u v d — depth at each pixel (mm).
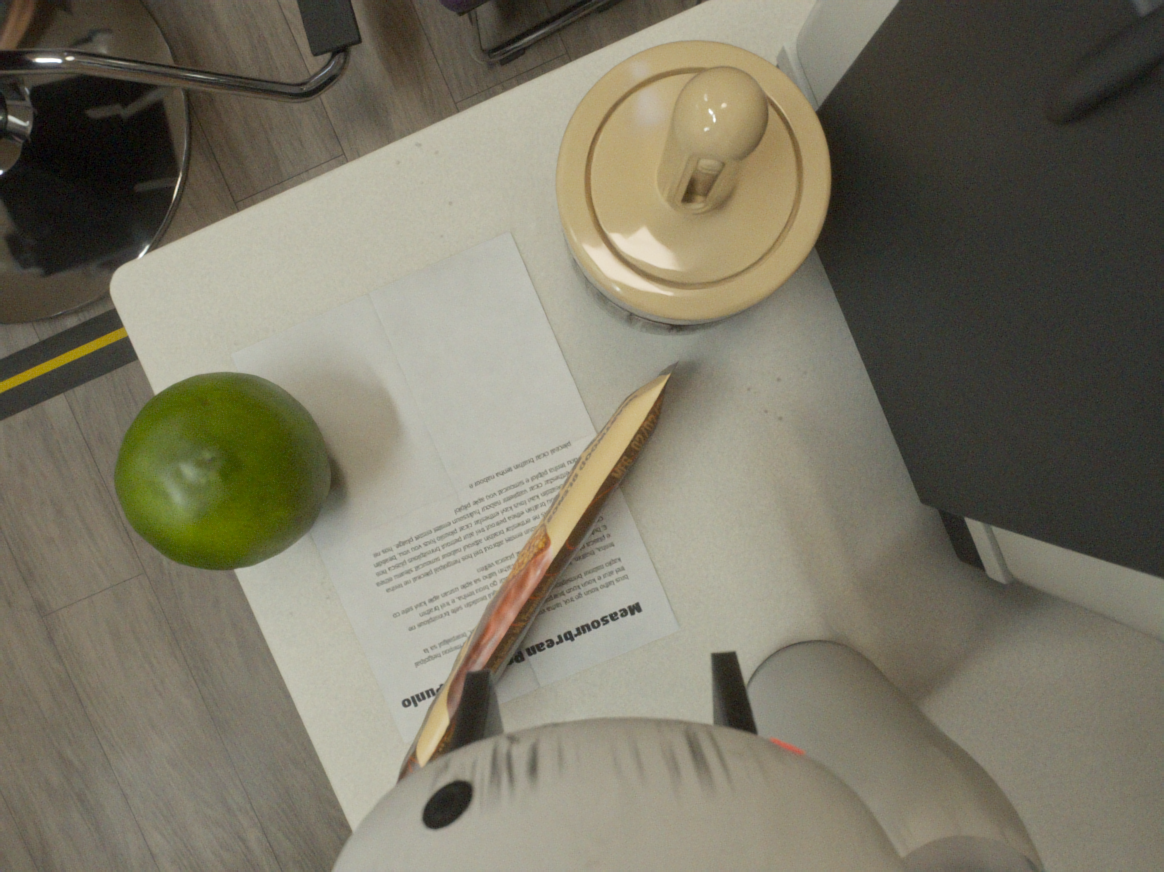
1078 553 207
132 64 817
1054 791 307
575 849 74
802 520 304
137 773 1148
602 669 309
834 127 225
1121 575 191
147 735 1144
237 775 1144
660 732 90
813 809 83
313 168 1095
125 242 1090
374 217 302
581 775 83
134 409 1119
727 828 77
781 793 83
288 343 304
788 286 299
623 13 1073
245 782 1144
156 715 1142
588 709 310
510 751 89
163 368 307
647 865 72
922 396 243
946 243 191
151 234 1091
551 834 76
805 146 215
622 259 222
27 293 1096
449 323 302
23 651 1142
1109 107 125
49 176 1067
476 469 305
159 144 1081
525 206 300
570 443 303
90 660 1140
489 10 1077
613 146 216
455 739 110
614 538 305
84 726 1146
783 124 214
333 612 310
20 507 1131
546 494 305
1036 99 140
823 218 216
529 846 76
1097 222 138
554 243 300
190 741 1143
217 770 1144
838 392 301
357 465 306
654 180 216
